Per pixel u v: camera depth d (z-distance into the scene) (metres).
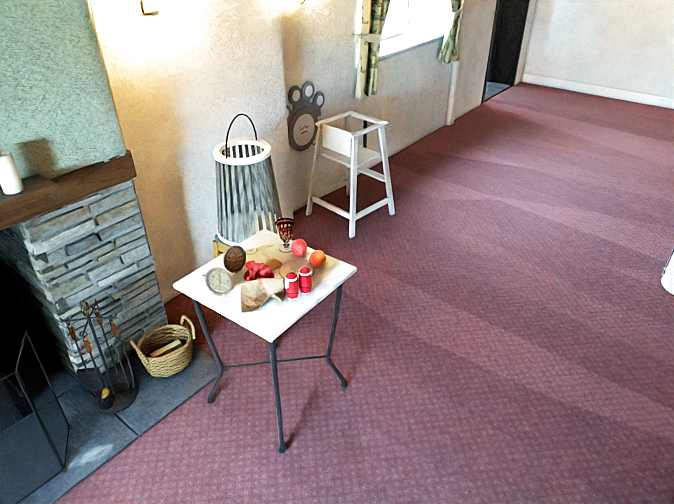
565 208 4.237
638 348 2.915
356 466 2.320
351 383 2.718
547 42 6.775
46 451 2.379
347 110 4.315
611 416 2.534
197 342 2.979
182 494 2.215
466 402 2.610
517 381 2.721
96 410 2.570
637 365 2.809
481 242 3.827
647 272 3.505
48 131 2.121
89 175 2.320
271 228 3.061
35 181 2.075
